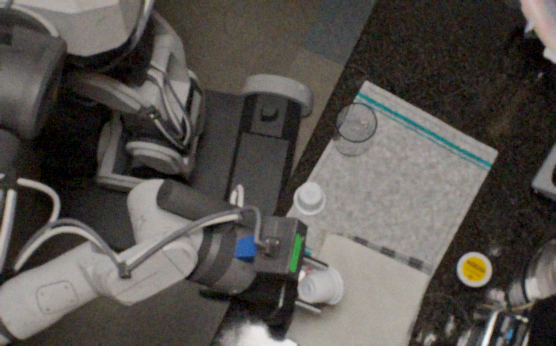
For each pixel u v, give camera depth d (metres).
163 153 1.640
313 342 1.272
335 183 1.365
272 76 2.176
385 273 1.296
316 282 1.107
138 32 1.122
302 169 1.375
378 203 1.356
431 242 1.339
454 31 1.438
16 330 0.966
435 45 1.431
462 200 1.356
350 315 1.282
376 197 1.358
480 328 1.271
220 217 0.954
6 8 0.939
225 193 2.115
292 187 1.368
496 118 1.396
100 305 2.222
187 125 1.532
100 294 0.966
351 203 1.356
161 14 2.440
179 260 0.944
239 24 2.430
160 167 1.722
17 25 0.953
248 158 2.126
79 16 0.950
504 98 1.405
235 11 2.441
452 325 1.308
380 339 1.273
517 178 1.369
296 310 1.302
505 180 1.369
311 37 2.418
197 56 2.405
